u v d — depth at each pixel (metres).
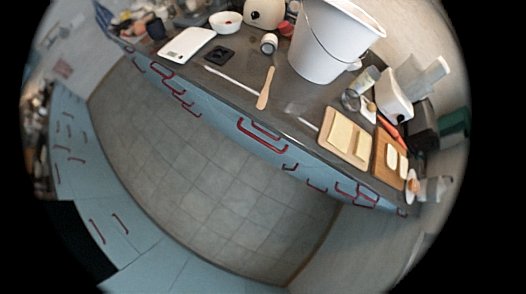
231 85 0.372
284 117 0.340
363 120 0.350
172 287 0.237
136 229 0.537
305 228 0.891
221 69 0.396
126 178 0.969
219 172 1.105
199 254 0.743
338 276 0.305
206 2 0.431
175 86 0.689
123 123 1.216
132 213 0.660
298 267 0.680
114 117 1.236
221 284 0.436
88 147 0.739
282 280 0.606
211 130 1.255
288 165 0.718
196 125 1.267
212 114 0.709
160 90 1.417
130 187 0.939
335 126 0.320
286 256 0.760
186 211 0.931
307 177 0.729
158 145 1.158
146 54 0.435
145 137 1.178
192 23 0.463
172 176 1.052
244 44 0.451
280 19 0.475
